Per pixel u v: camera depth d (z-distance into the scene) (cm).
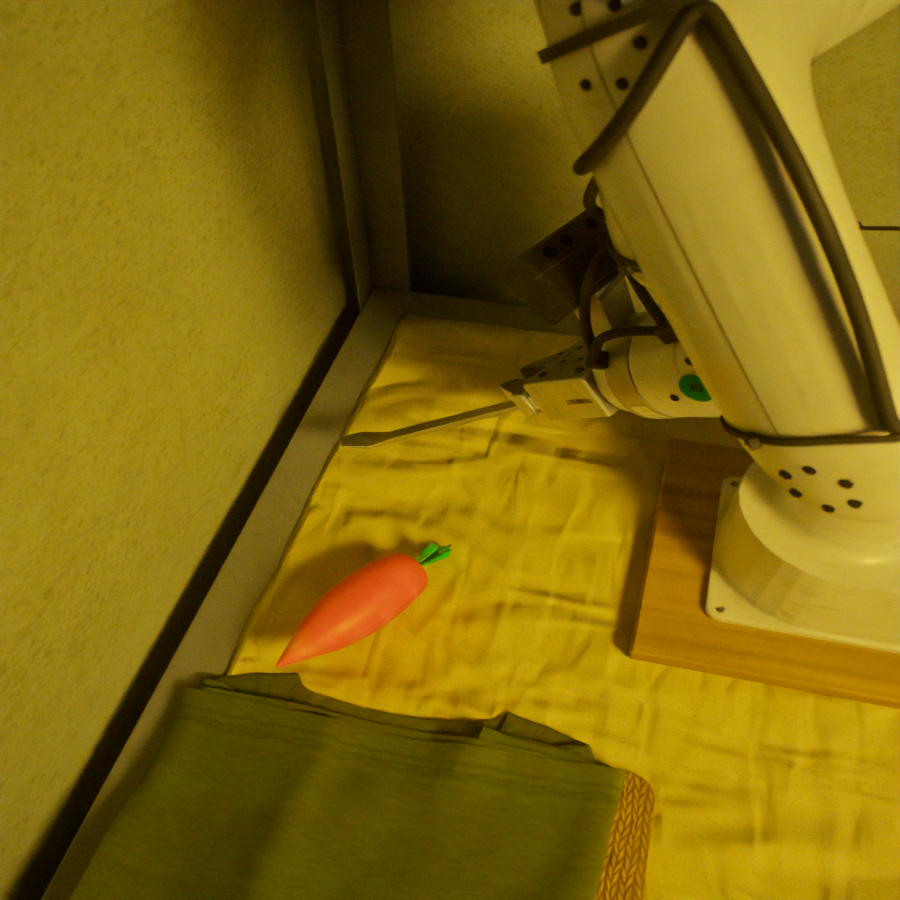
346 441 64.6
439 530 64.5
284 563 62.8
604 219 48.8
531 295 54.2
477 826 49.7
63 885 49.1
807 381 31.9
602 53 27.9
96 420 48.2
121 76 43.7
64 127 40.5
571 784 51.1
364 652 58.2
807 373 31.7
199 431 60.4
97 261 45.1
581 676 57.0
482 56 67.4
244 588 61.6
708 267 30.8
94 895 47.2
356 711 55.1
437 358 76.3
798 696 56.1
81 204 42.9
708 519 63.4
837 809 51.5
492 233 81.5
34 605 46.4
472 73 68.7
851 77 63.1
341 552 63.3
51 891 48.9
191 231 53.5
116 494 51.9
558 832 49.4
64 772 53.2
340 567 62.5
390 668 57.4
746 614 57.8
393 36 67.5
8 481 42.2
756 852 50.0
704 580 60.1
